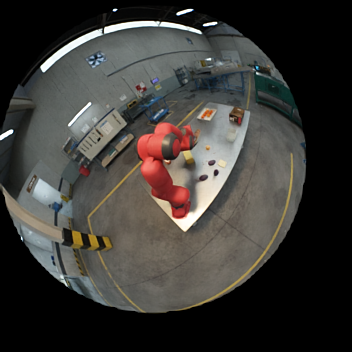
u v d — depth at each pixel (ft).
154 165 1.260
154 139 1.223
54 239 1.848
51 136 9.698
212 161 2.767
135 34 7.430
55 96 7.385
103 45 6.727
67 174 13.853
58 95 7.697
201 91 13.101
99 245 4.132
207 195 2.417
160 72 15.639
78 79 8.564
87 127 13.496
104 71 10.360
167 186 1.469
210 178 2.664
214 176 2.626
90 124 13.613
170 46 12.354
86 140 7.952
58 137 10.703
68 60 4.988
